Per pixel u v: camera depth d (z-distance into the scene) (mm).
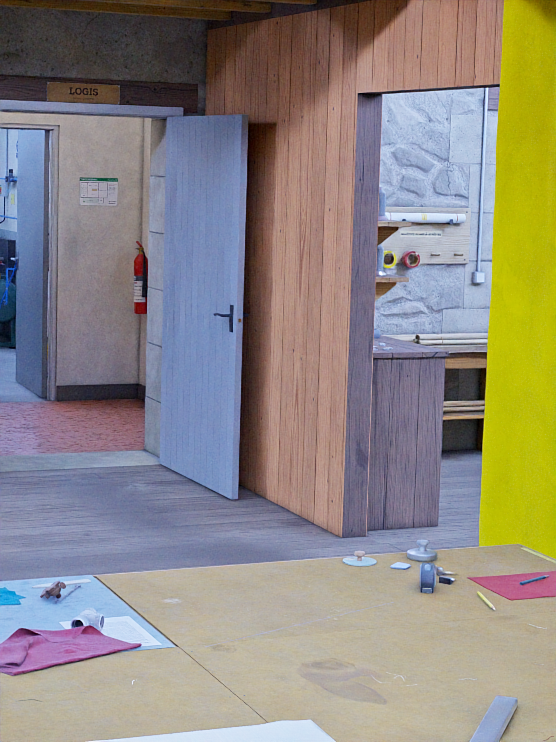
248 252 9146
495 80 6624
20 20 9238
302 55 8400
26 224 12865
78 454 10159
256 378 9075
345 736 2946
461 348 10146
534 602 3899
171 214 9611
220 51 9478
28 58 9283
